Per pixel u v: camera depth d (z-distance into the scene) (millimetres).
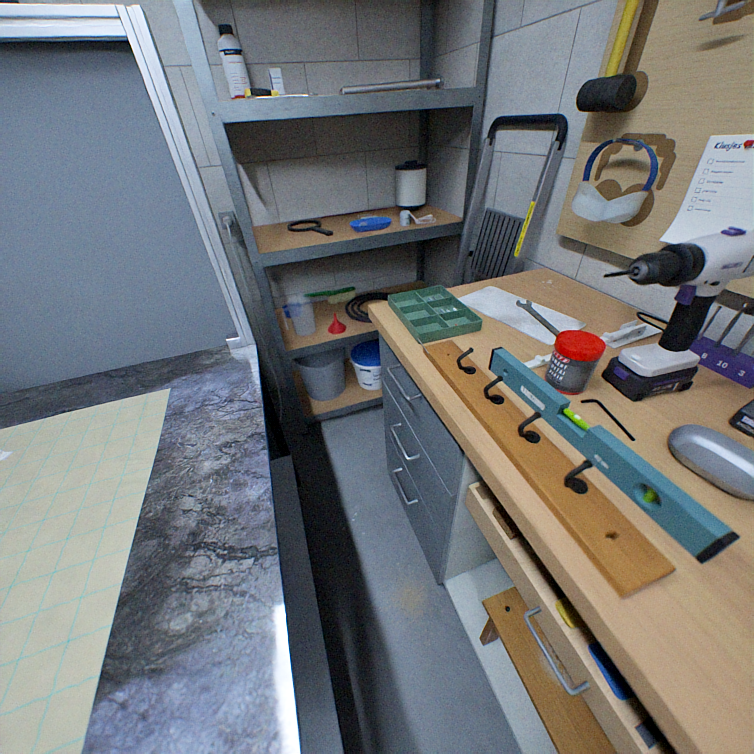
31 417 821
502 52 1023
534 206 975
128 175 738
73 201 732
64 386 916
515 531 666
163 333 959
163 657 431
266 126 1312
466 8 1118
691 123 613
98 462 694
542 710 653
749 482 441
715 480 429
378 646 1031
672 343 543
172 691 404
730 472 454
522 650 727
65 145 680
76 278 814
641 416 545
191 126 1239
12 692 411
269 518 575
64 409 838
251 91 993
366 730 891
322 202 1538
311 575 993
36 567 531
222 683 407
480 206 1305
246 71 1116
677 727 282
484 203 1278
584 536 383
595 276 914
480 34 1013
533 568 636
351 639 1049
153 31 1078
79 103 653
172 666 423
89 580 510
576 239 897
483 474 509
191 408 813
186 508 599
